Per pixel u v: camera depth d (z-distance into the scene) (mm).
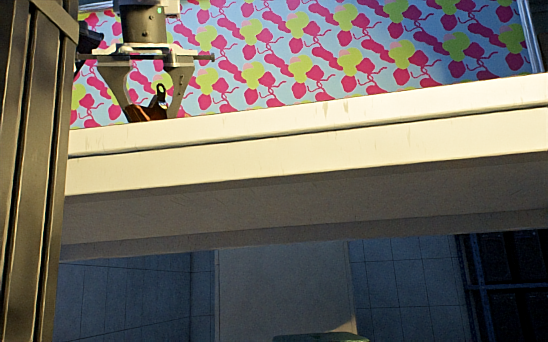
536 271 3274
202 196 697
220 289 1761
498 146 399
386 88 1192
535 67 1120
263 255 1767
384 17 1248
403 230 1039
